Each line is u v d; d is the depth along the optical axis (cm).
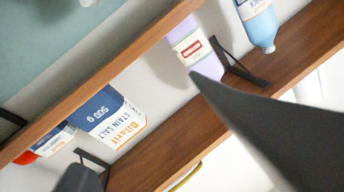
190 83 56.0
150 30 23.9
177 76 53.4
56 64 42.1
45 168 53.1
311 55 39.2
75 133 37.3
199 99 55.1
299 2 55.7
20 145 25.3
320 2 52.7
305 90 51.9
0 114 42.5
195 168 44.4
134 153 55.8
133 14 42.4
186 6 24.1
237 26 52.5
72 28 39.9
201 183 81.7
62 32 39.6
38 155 38.9
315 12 50.5
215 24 50.0
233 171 85.8
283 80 38.8
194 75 5.2
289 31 51.6
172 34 33.9
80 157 52.2
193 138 43.3
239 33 53.7
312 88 50.7
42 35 38.8
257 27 39.3
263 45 43.3
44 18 37.7
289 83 37.5
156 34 24.4
